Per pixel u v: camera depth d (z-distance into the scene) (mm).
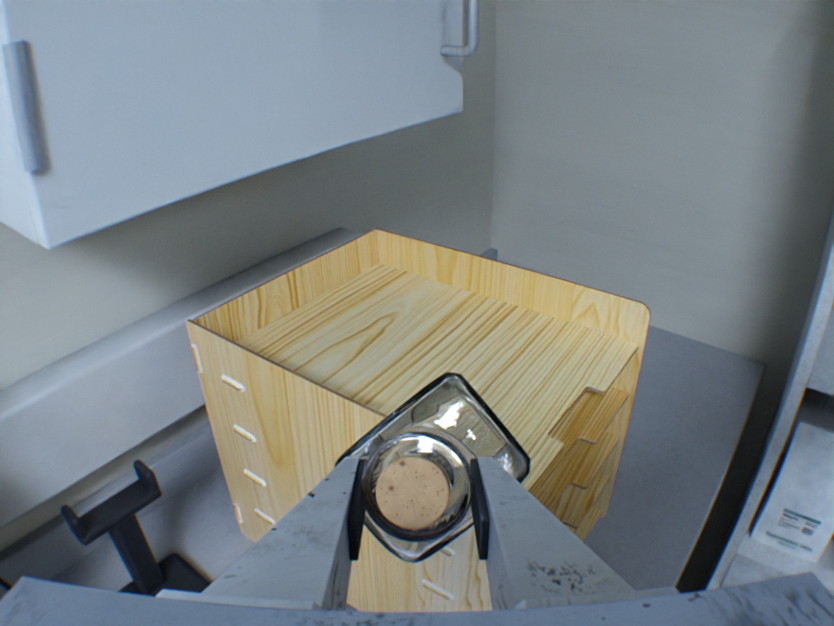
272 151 426
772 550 765
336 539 118
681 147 875
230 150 396
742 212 854
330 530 122
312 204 775
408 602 490
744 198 843
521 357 533
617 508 673
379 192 873
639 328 540
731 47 760
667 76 841
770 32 714
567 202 1042
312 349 551
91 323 570
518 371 515
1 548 531
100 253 558
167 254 623
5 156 309
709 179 867
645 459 742
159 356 595
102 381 547
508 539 118
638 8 821
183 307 633
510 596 100
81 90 299
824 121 717
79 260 541
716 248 904
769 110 764
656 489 695
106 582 579
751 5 713
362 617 69
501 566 113
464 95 968
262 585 100
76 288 546
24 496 500
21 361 515
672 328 1009
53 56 278
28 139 277
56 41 276
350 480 149
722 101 804
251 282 682
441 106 568
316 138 455
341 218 826
